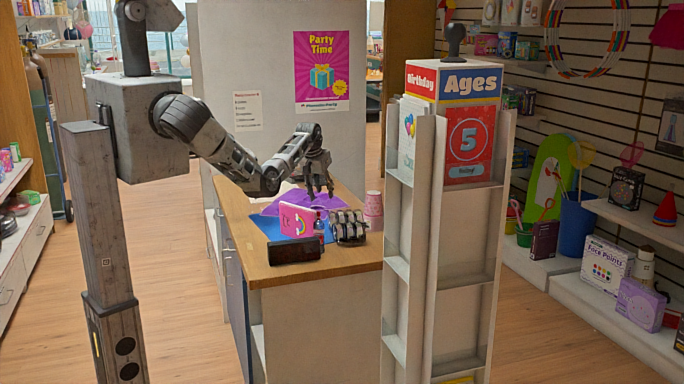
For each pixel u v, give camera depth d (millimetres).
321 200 2400
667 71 2985
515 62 3768
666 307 2999
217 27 2583
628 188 3042
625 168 3091
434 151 1161
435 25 5407
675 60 2932
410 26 5327
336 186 2598
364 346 1935
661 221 2834
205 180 3829
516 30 4199
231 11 2581
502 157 1190
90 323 1573
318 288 1799
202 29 2565
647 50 3093
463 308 1330
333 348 1894
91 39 9550
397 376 1513
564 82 3776
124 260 1503
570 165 3639
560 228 3570
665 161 3057
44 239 3969
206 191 3856
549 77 3898
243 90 2714
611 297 3105
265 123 2802
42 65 5206
